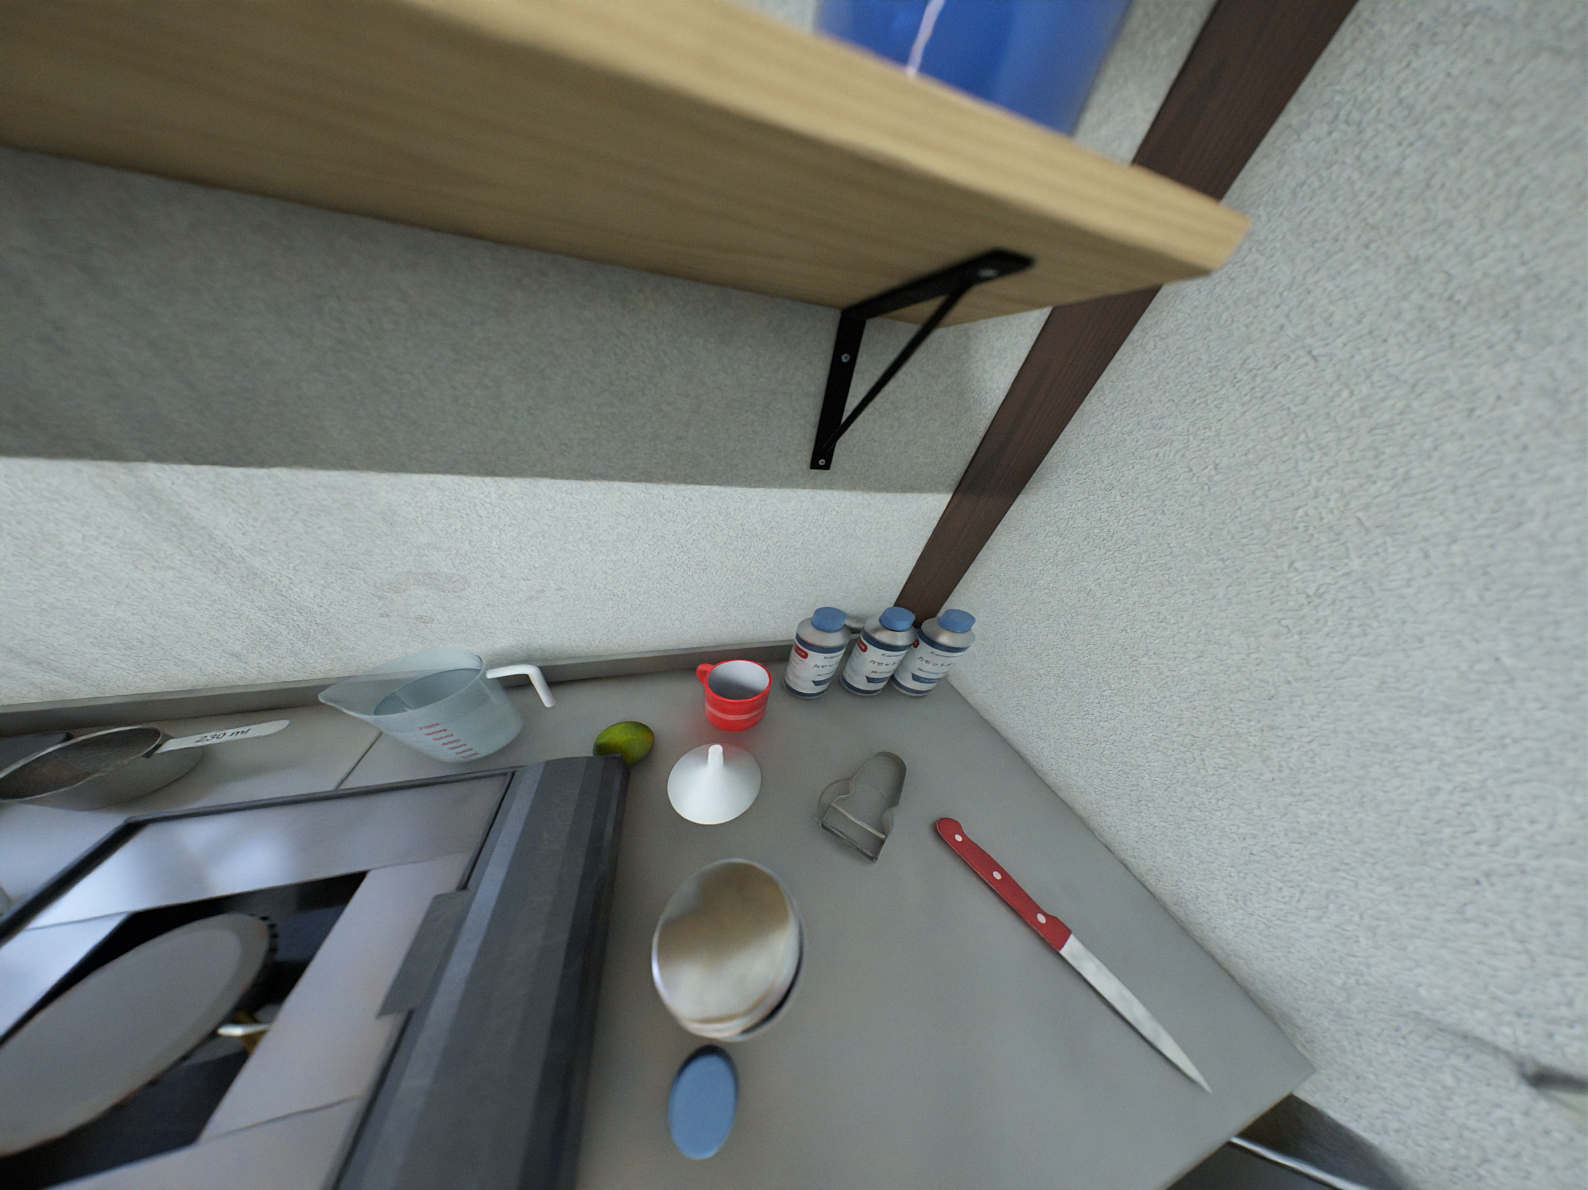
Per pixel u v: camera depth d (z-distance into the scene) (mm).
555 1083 179
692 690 500
